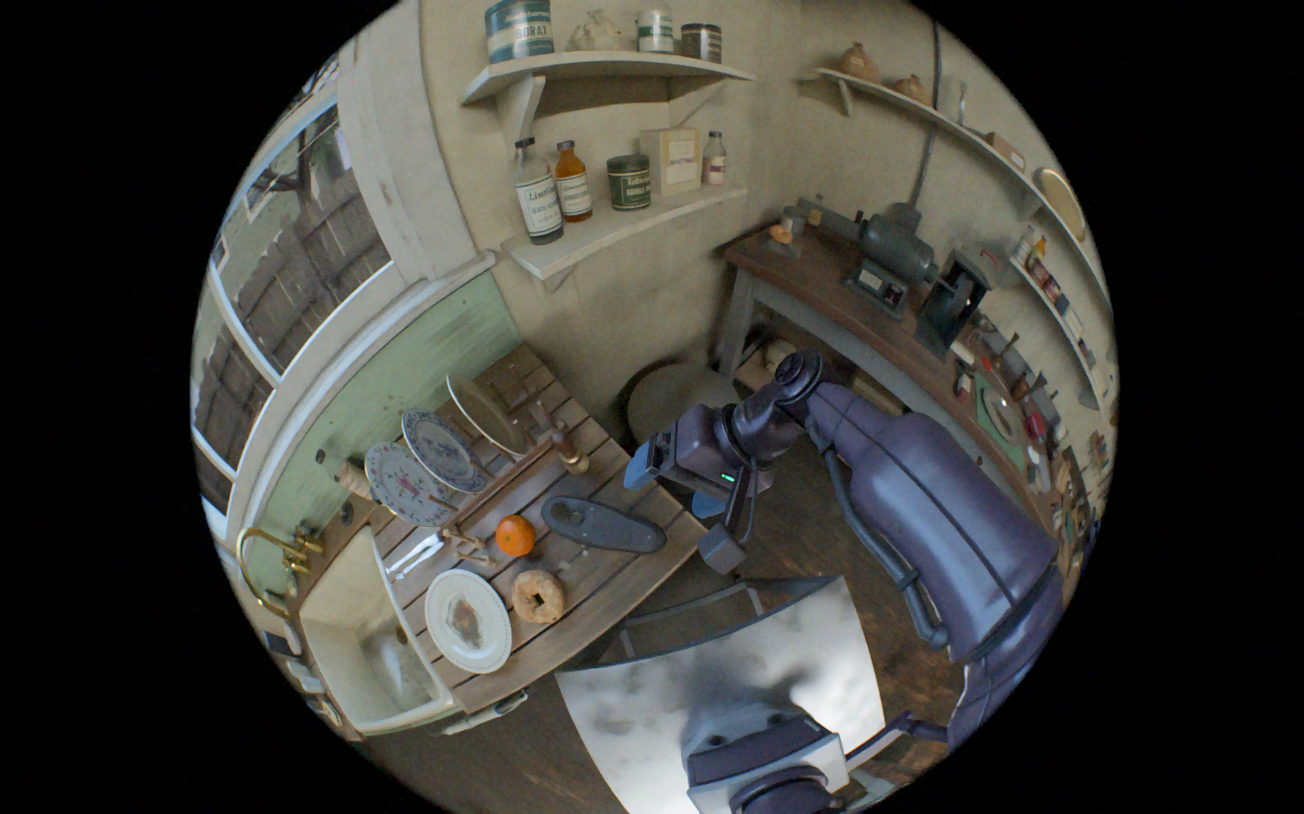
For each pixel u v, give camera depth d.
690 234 0.908
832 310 0.759
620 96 0.418
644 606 1.060
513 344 0.665
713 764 0.150
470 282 0.487
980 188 0.367
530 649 0.317
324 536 0.355
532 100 0.245
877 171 0.730
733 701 0.282
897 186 0.704
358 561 0.390
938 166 0.480
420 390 0.521
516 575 0.390
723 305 1.413
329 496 0.377
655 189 0.571
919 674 0.536
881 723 0.154
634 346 1.082
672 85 0.444
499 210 0.449
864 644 0.299
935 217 0.645
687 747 0.218
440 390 0.566
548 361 0.811
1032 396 0.497
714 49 0.304
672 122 0.538
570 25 0.209
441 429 0.443
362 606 0.424
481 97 0.245
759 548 1.179
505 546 0.381
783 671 0.304
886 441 0.103
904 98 0.312
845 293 0.790
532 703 0.730
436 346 0.503
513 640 0.323
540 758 0.496
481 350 0.602
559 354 0.828
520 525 0.399
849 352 0.842
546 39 0.165
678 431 0.256
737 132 0.704
